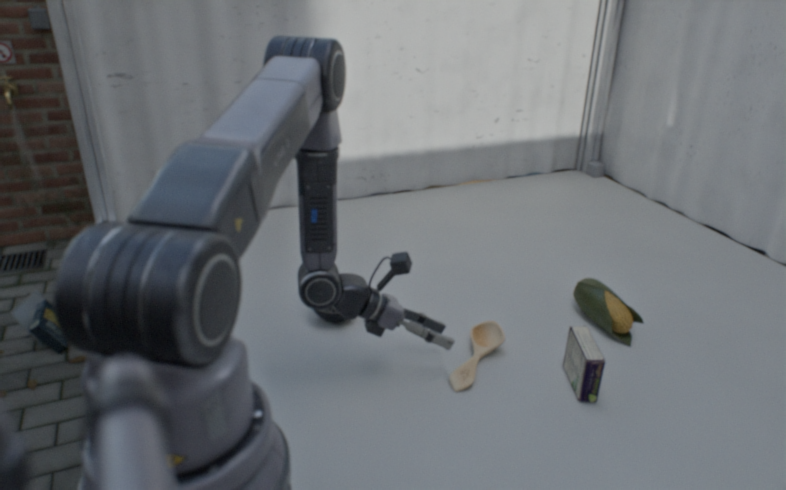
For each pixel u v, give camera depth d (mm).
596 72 1645
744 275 1222
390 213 1444
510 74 1559
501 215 1455
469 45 1484
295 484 717
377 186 1555
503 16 1491
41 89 2794
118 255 399
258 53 1296
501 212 1472
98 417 176
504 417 830
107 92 1213
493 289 1140
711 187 1411
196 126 1310
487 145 1630
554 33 1573
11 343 2298
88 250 403
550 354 963
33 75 2759
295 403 842
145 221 446
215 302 422
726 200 1387
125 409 177
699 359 964
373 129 1482
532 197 1567
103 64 1191
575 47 1619
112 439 164
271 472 495
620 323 981
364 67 1401
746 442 803
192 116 1297
